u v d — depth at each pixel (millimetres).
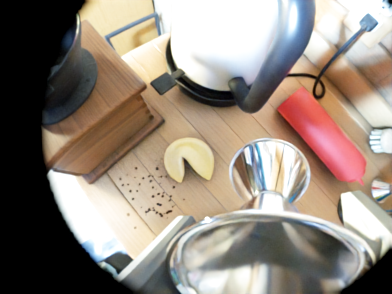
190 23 167
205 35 171
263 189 78
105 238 718
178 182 227
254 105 178
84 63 141
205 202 227
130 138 220
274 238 74
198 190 230
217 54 190
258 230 77
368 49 277
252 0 136
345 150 240
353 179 248
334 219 258
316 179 274
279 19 103
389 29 224
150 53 281
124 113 173
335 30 300
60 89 106
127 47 815
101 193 200
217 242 62
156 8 752
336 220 258
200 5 146
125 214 199
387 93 296
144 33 827
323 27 313
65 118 126
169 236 61
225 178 243
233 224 69
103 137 171
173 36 210
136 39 819
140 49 280
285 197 77
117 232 190
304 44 106
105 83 145
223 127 267
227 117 274
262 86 149
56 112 122
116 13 632
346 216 61
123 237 190
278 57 117
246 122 279
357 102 336
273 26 175
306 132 257
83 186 197
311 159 283
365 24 219
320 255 56
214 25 159
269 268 66
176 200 219
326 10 288
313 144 259
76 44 100
